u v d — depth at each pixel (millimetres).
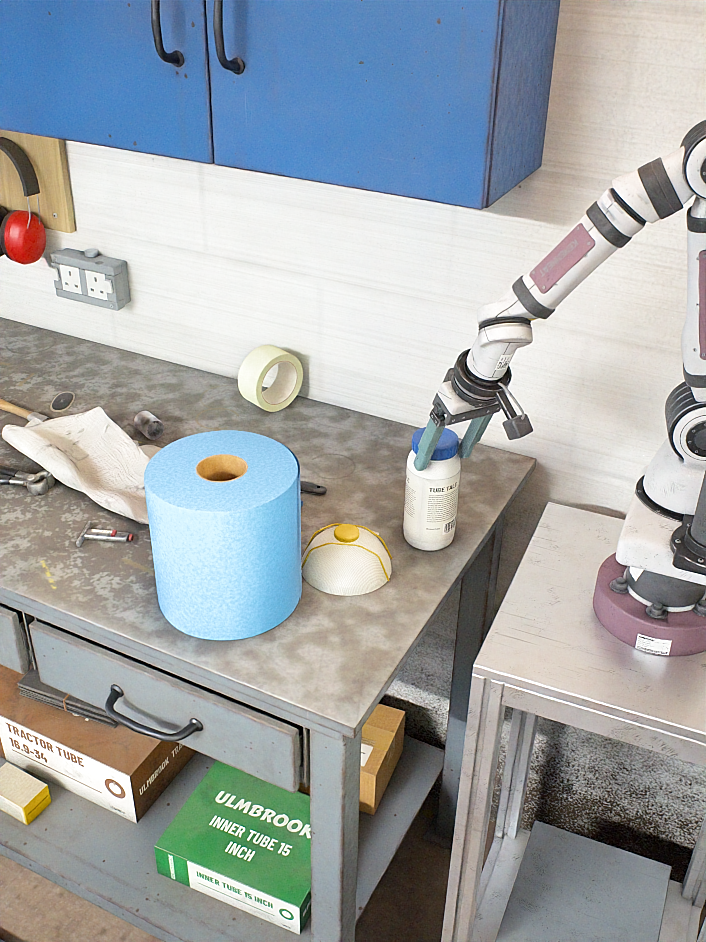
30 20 1370
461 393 1193
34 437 1539
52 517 1442
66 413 1699
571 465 1584
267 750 1240
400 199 1499
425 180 1216
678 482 1145
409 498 1360
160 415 1699
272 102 1260
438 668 1941
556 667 1215
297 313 1689
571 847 1741
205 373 1833
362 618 1268
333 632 1245
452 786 1952
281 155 1291
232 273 1712
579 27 1267
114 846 1786
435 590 1317
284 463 1211
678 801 1818
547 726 1881
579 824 1968
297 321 1697
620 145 1314
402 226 1520
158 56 1304
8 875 1956
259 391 1668
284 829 1735
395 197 1502
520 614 1297
